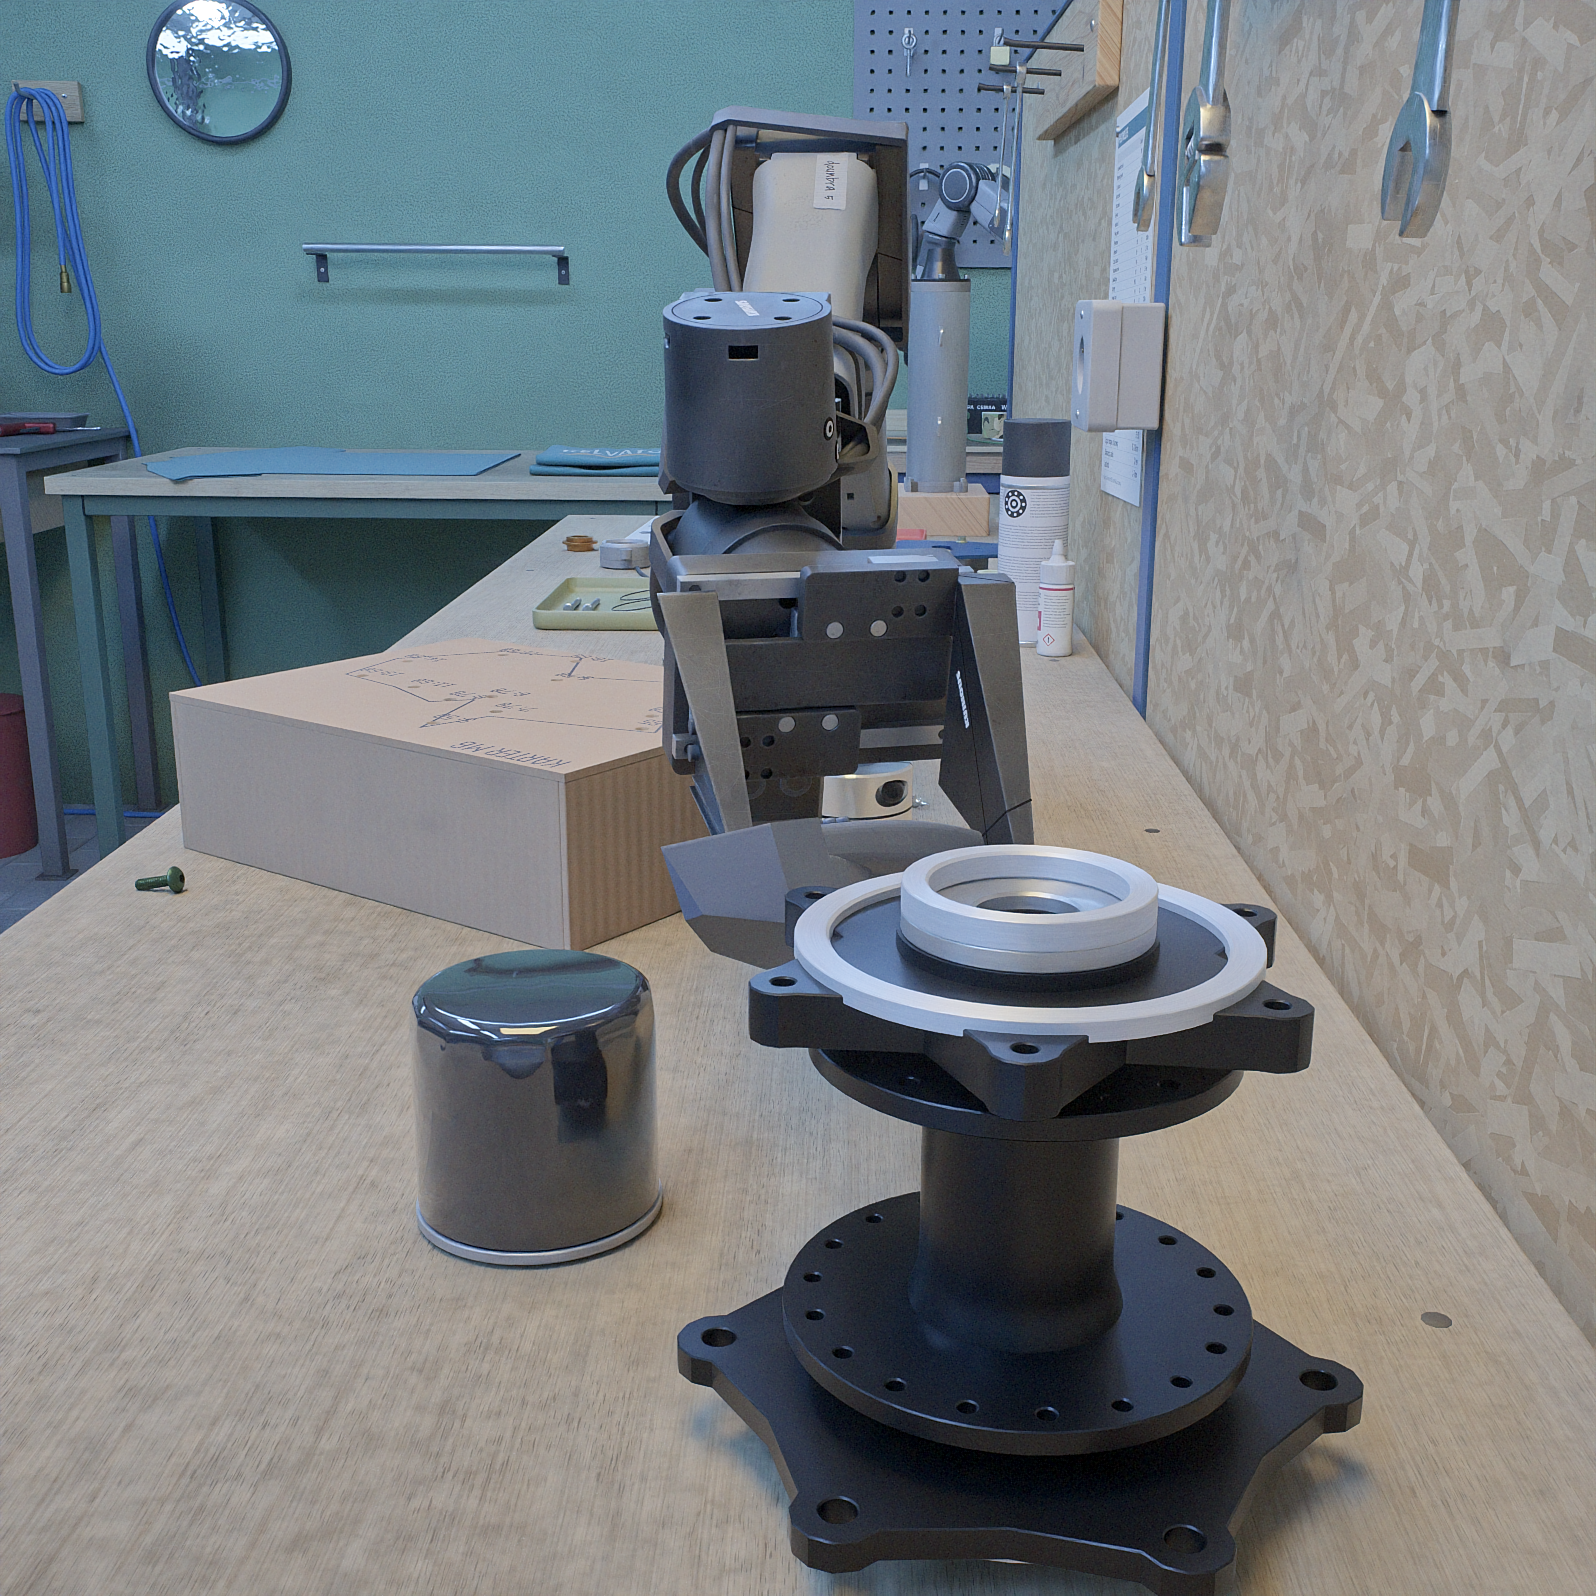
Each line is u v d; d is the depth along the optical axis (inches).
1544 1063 22.35
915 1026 15.22
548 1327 20.37
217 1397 19.10
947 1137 16.87
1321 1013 29.50
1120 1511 15.85
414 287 158.78
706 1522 17.15
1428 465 26.98
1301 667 34.29
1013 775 22.51
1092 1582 16.39
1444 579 26.19
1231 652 40.50
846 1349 17.00
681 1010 29.48
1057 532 60.20
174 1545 16.87
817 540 25.31
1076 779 44.00
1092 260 64.53
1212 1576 15.14
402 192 156.75
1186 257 46.52
